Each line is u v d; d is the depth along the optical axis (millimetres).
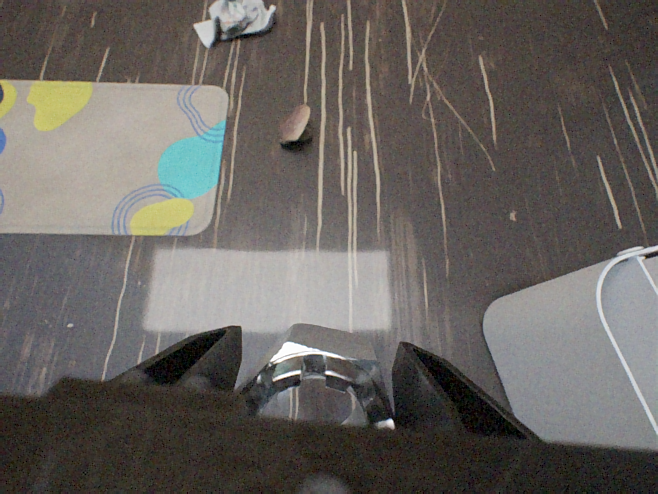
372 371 88
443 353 342
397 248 378
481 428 80
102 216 377
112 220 375
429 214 393
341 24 489
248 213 386
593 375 206
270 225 382
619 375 186
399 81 458
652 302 202
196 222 378
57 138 408
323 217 387
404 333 347
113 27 473
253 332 342
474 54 479
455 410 62
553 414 257
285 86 448
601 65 480
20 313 341
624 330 225
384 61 469
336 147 419
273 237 377
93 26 472
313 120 432
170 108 428
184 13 486
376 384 87
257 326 345
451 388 87
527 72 471
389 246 378
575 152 429
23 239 367
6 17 472
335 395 326
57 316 341
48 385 320
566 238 389
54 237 369
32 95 428
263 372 87
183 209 383
